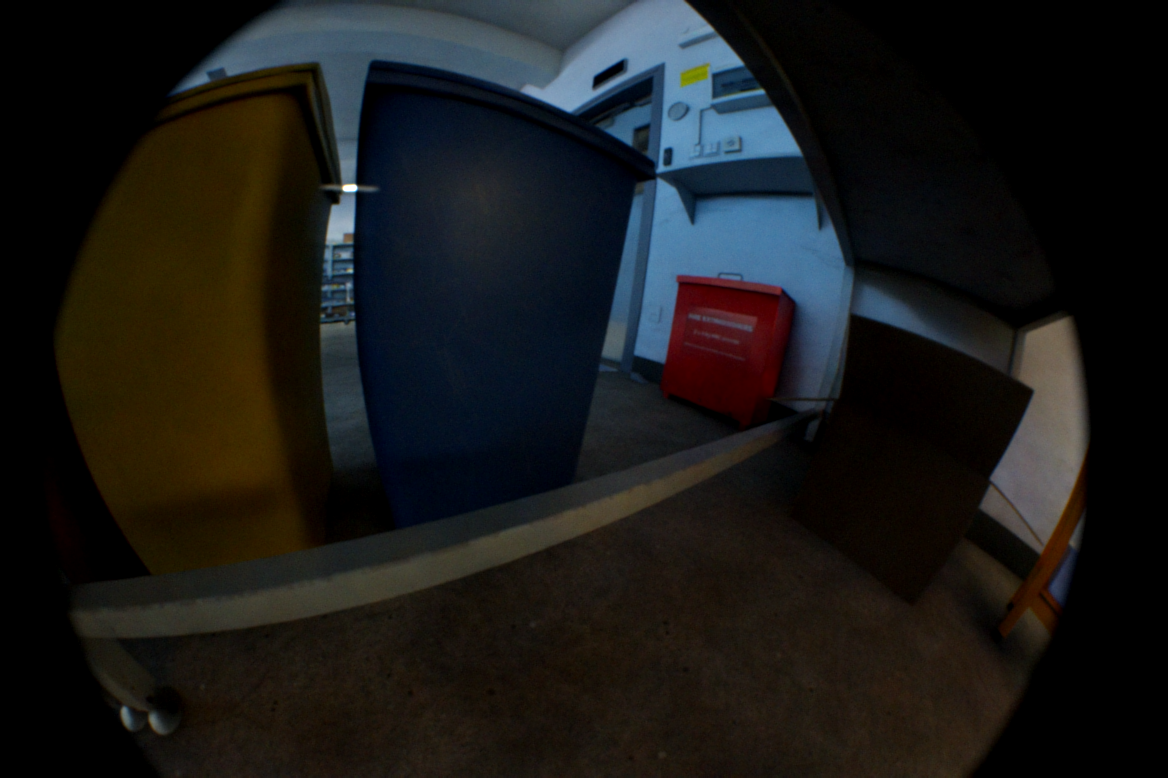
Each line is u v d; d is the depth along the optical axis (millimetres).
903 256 397
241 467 182
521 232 249
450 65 1396
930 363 211
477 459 343
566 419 399
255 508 202
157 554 122
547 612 308
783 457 816
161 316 84
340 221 4639
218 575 91
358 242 181
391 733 155
